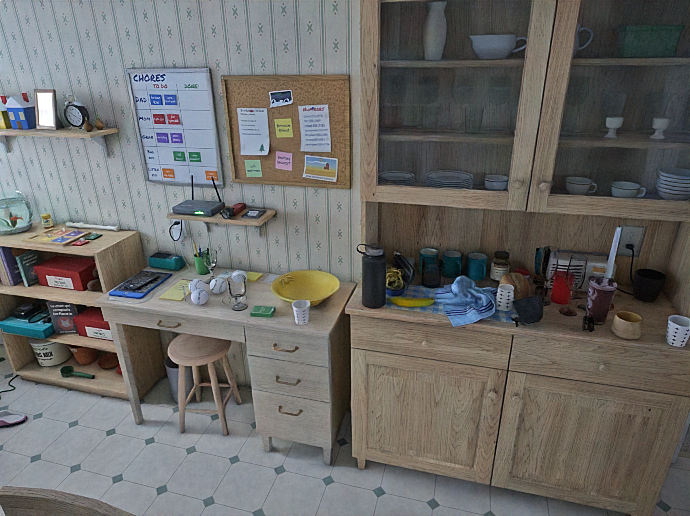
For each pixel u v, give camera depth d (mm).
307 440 2076
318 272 2138
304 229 2157
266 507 1941
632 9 1510
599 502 1793
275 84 1919
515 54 1648
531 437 1760
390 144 1889
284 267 2269
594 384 1605
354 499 1970
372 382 1864
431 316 1668
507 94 1704
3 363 2889
